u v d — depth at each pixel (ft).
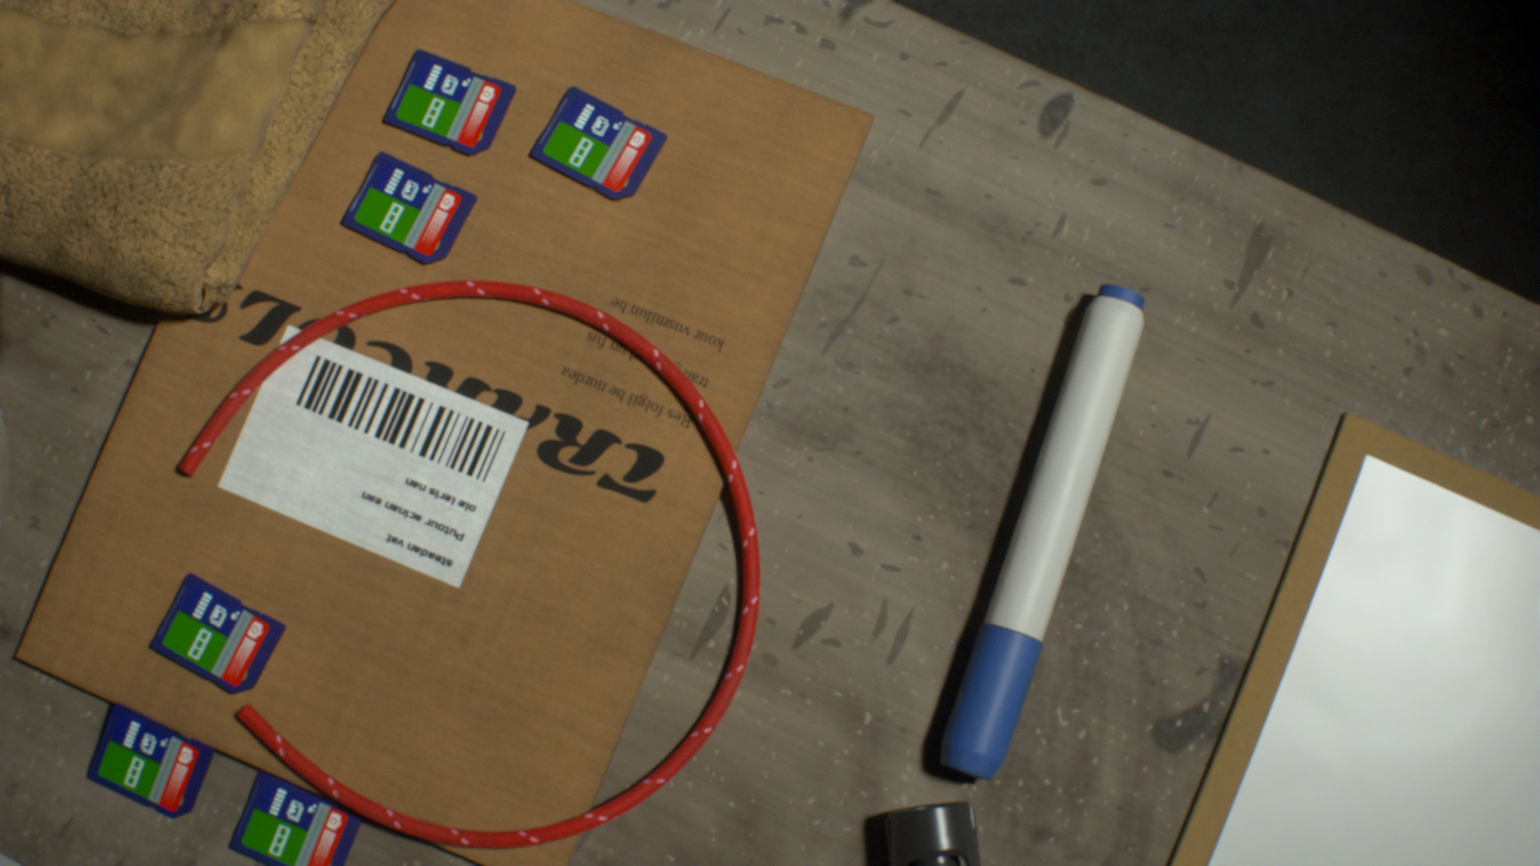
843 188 1.892
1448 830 1.804
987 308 1.890
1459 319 1.890
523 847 1.798
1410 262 1.899
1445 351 1.885
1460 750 1.815
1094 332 1.836
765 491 1.863
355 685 1.820
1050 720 1.831
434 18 1.918
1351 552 1.844
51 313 1.888
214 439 1.842
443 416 1.858
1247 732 1.820
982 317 1.889
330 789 1.789
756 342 1.869
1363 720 1.820
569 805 1.804
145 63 1.809
